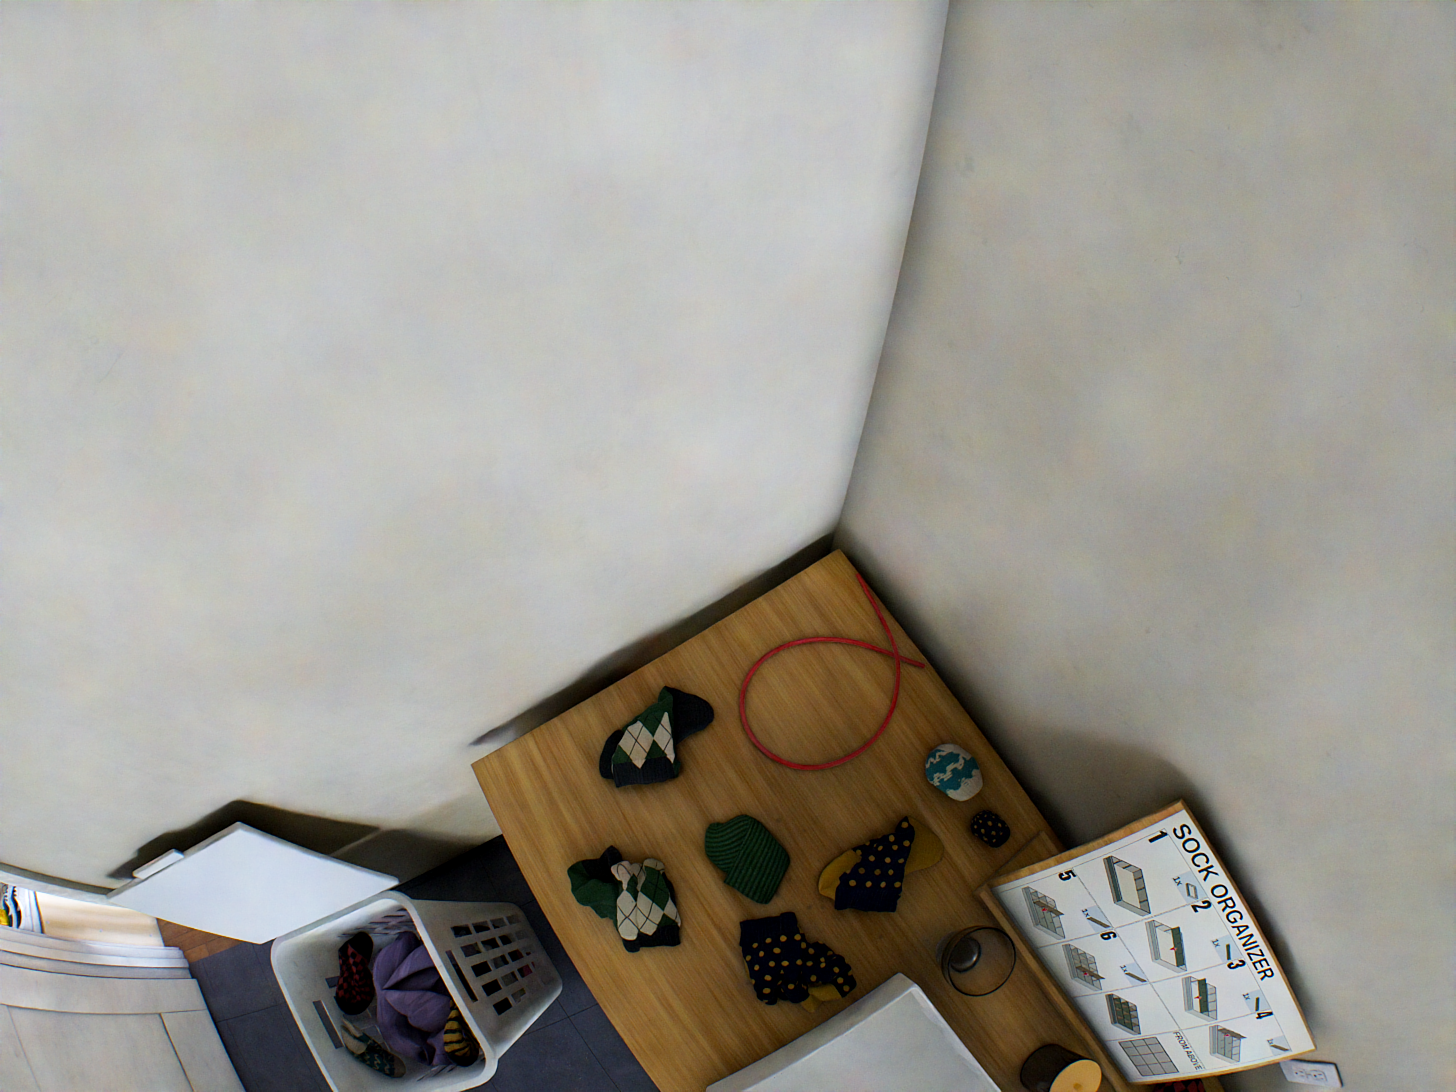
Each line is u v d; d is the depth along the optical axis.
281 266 0.206
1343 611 0.225
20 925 0.425
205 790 0.438
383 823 0.782
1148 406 0.324
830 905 0.616
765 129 0.303
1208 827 0.394
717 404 0.492
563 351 0.358
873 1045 0.517
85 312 0.140
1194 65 0.169
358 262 0.232
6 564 0.159
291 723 0.460
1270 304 0.209
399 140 0.199
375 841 0.826
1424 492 0.151
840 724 0.729
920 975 0.563
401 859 0.983
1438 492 0.141
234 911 0.549
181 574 0.276
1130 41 0.191
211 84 0.121
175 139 0.126
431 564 0.432
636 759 0.675
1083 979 0.493
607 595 0.636
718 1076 0.506
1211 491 0.302
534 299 0.315
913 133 0.358
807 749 0.714
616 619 0.693
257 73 0.133
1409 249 0.113
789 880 0.634
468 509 0.413
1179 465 0.320
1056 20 0.219
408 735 0.615
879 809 0.672
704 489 0.584
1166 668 0.399
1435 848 0.141
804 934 0.587
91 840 0.341
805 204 0.368
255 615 0.345
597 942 0.595
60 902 0.633
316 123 0.168
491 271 0.284
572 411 0.403
